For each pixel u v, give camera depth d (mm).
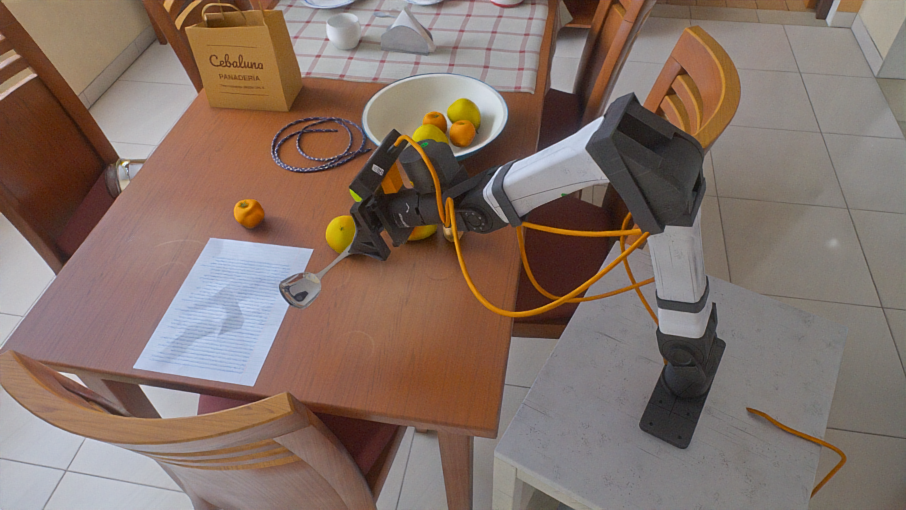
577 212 1615
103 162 1822
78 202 1760
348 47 1678
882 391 1776
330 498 1094
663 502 819
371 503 1160
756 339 983
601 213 1613
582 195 2370
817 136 2561
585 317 1024
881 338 1896
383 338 1053
